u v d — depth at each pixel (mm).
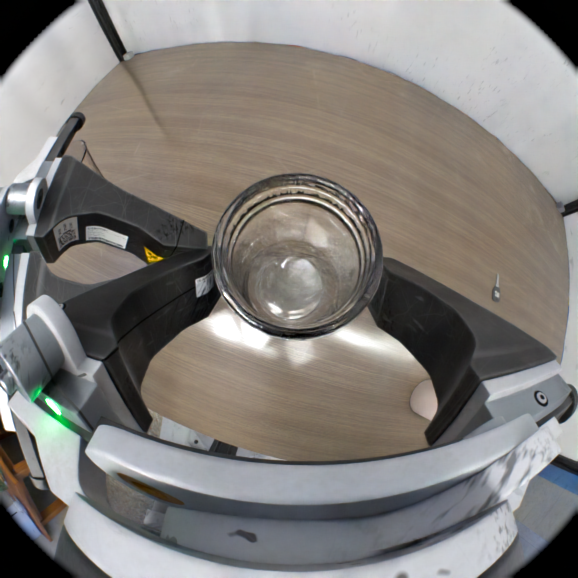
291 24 292
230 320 300
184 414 284
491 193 349
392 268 89
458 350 53
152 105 326
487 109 313
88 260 294
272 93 338
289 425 291
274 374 297
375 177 330
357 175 329
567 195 319
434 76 317
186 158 317
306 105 339
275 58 353
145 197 308
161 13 203
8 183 212
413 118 352
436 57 258
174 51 350
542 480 382
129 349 53
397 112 351
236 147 323
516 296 332
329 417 295
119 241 84
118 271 296
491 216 343
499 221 344
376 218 323
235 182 317
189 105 329
